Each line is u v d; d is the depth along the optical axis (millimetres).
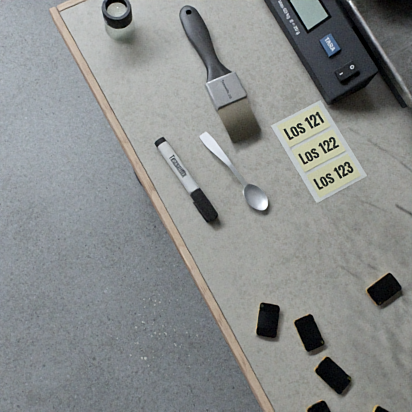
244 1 809
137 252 1595
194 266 720
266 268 726
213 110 769
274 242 734
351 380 703
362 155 770
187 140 757
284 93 782
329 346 710
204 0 805
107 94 763
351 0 753
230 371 1542
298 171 757
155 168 745
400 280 735
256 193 745
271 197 747
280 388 694
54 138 1652
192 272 718
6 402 1487
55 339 1529
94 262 1581
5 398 1489
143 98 766
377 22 748
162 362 1535
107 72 770
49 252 1579
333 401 696
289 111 776
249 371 696
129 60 776
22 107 1666
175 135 757
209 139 755
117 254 1590
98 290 1565
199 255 723
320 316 717
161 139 738
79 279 1568
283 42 799
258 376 696
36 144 1645
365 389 701
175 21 794
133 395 1511
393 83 747
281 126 769
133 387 1516
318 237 740
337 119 779
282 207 745
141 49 781
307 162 760
